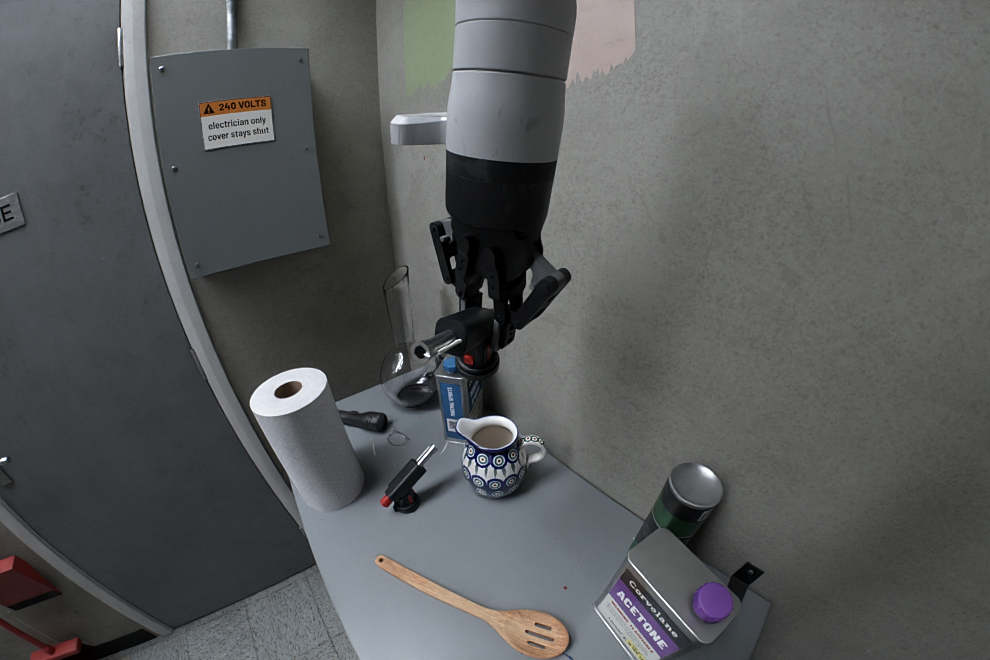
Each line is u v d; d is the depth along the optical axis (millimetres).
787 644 257
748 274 251
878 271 157
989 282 84
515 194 178
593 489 511
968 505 98
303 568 1030
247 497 802
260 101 468
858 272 171
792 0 125
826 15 113
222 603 798
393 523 457
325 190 708
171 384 585
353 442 621
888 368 163
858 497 192
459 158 171
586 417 491
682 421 355
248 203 535
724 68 196
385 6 543
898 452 159
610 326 404
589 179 355
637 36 239
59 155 275
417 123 181
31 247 282
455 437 617
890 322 157
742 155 219
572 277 429
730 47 183
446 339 219
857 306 178
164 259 499
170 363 573
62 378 382
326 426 422
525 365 575
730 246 257
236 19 393
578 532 438
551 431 575
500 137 154
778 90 171
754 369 269
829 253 187
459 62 139
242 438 742
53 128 245
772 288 236
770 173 206
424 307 842
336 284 817
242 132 471
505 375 637
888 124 116
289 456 397
